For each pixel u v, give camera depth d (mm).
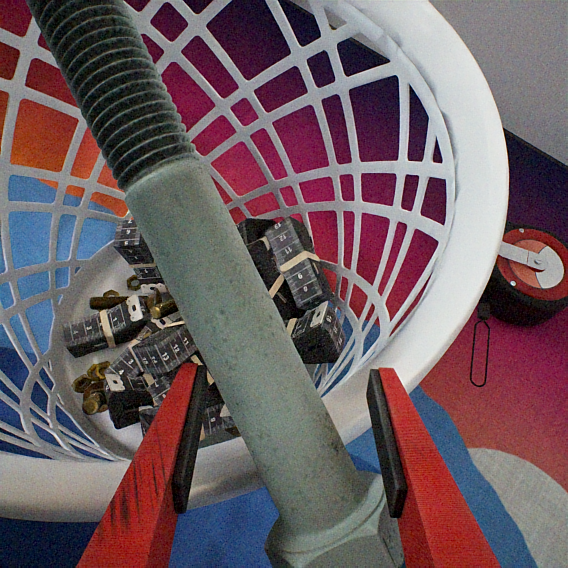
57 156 489
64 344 385
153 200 98
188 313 101
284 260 333
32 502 114
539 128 539
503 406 415
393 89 579
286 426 99
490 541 367
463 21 512
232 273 100
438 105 211
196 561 343
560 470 395
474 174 182
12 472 120
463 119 196
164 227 99
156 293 390
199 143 514
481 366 430
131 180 100
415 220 231
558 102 507
